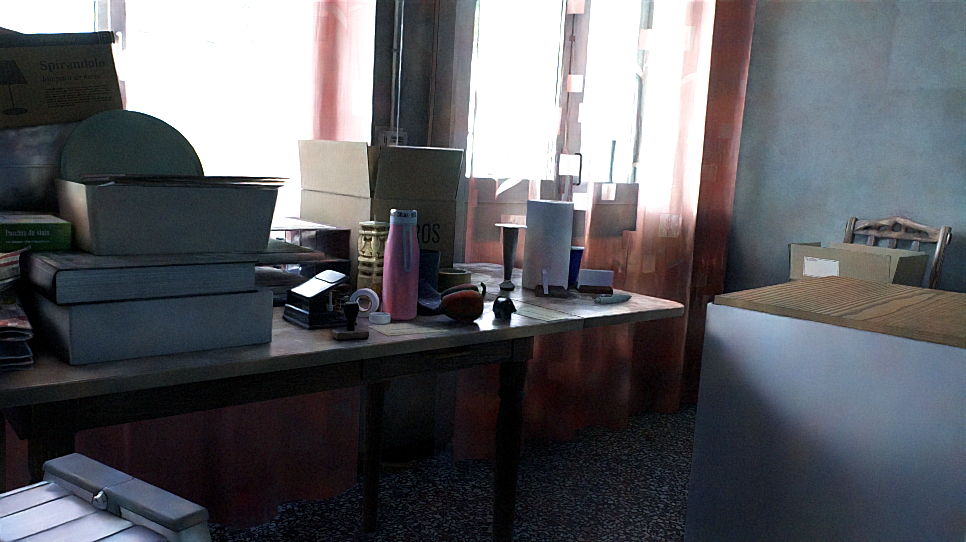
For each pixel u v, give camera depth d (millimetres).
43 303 1243
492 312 1727
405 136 2561
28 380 1063
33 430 1131
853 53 3201
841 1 3228
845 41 3223
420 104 2640
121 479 722
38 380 1066
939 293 2206
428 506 2466
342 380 1461
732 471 1933
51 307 1205
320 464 2377
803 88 3368
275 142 2100
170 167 1517
